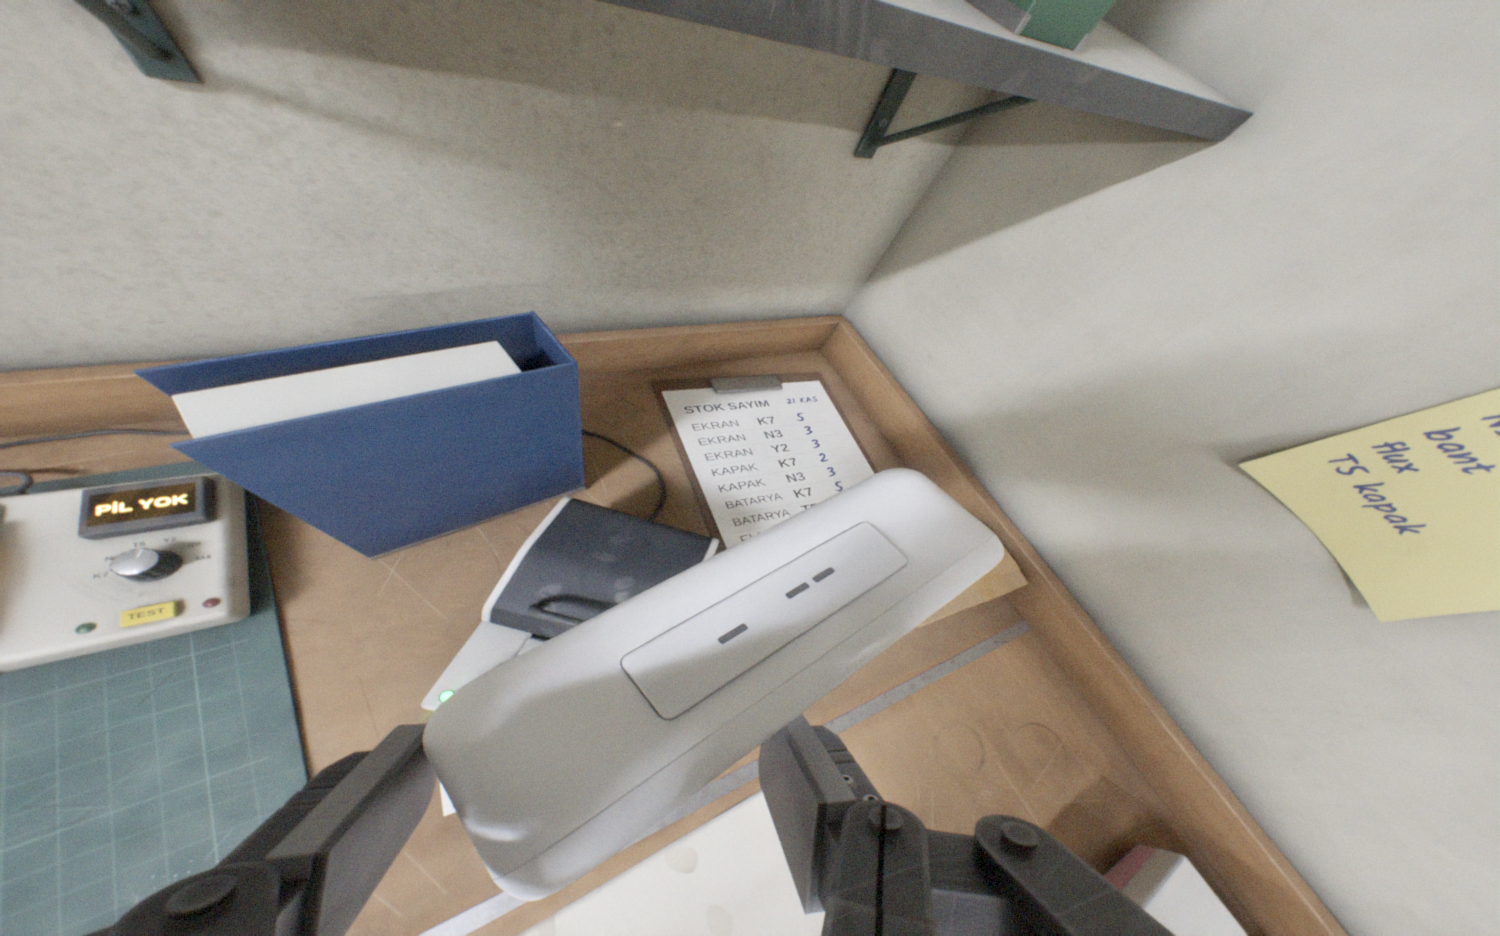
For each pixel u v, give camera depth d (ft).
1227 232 1.116
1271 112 1.003
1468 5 0.793
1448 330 0.911
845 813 0.253
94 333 1.169
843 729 1.457
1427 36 0.832
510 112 1.048
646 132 1.189
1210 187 1.115
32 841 0.919
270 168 0.990
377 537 1.241
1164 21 1.089
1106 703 1.683
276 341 1.364
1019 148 1.422
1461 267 0.878
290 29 0.821
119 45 0.772
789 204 1.558
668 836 1.204
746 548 0.370
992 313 1.663
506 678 0.287
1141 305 1.300
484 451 1.122
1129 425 1.420
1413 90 0.860
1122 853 1.498
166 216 1.003
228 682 1.115
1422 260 0.910
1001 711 1.636
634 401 1.894
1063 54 0.739
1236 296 1.139
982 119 1.482
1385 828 1.233
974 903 0.224
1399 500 1.026
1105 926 0.196
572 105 1.077
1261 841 1.417
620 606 0.333
